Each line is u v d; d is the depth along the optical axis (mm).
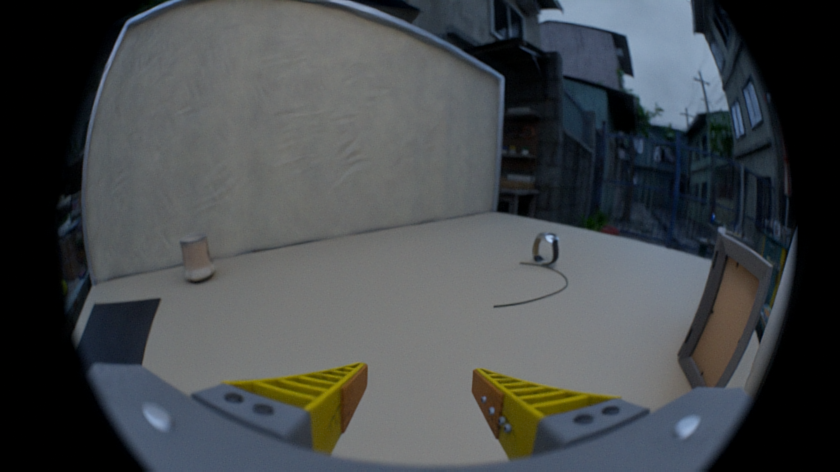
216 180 514
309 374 69
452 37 3004
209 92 435
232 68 461
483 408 78
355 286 487
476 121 1238
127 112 238
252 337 294
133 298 262
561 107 2053
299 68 601
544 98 2094
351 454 161
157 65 268
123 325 173
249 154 575
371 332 348
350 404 69
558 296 467
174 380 162
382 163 891
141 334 191
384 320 381
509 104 2365
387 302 436
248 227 614
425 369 281
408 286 502
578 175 2843
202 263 410
